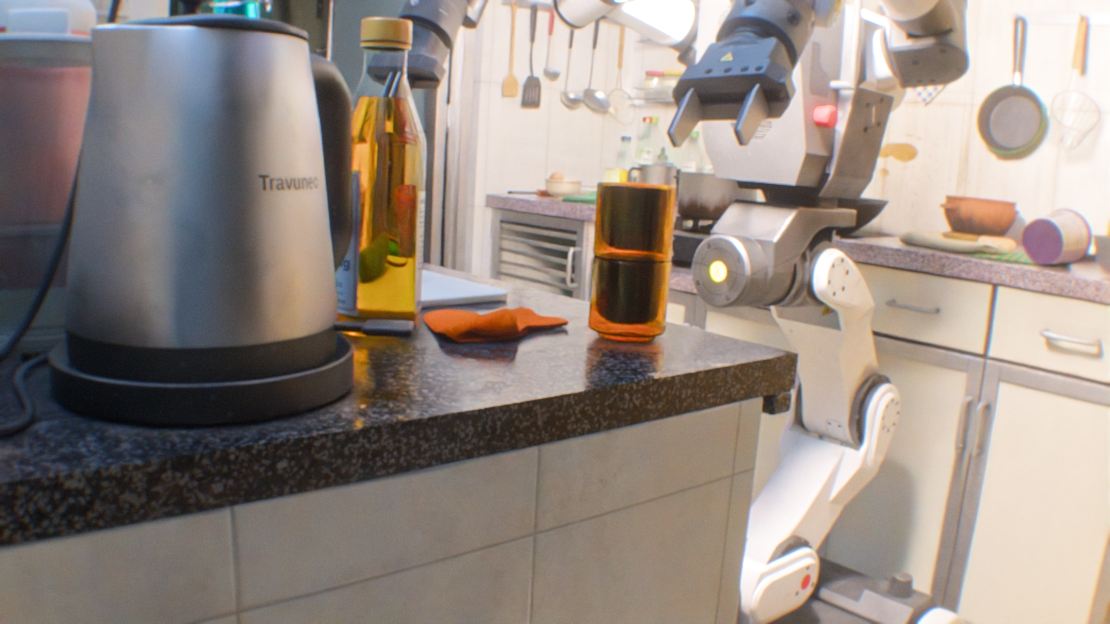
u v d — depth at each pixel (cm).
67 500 38.7
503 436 55.0
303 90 50.8
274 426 47.6
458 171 289.0
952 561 177.9
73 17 69.7
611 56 315.5
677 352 71.5
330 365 52.0
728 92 86.2
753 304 140.4
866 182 144.0
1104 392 152.0
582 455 59.6
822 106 132.0
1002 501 169.5
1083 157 205.2
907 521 186.5
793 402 173.2
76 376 46.4
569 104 300.4
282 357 49.8
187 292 46.2
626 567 64.6
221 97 46.3
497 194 290.5
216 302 46.8
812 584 155.4
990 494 171.5
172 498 42.1
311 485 47.0
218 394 46.5
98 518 39.8
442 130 290.9
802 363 164.3
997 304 167.5
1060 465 159.9
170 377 46.7
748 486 72.5
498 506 55.7
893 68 131.4
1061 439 159.5
